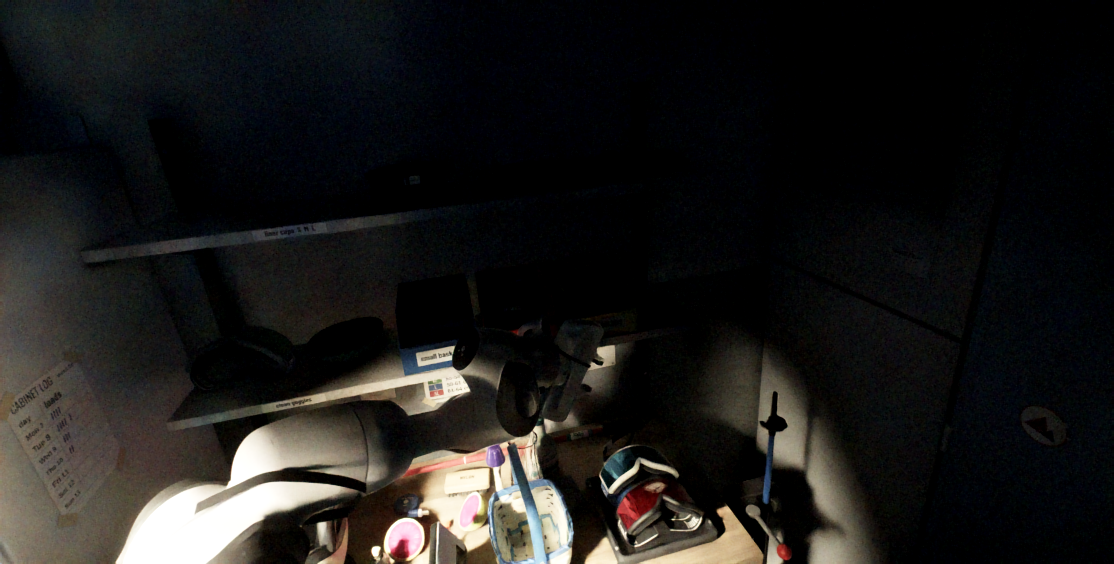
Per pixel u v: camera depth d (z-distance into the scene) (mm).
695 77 1206
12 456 651
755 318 1485
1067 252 701
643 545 1029
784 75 1226
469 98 1092
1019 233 756
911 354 998
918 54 893
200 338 1109
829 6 1062
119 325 893
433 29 1033
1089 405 704
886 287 1031
